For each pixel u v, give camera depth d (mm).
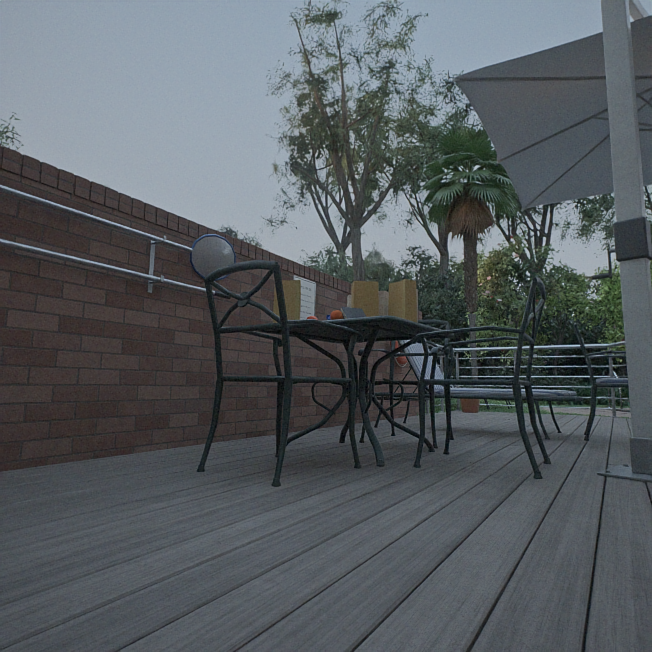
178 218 2940
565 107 3686
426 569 991
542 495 1685
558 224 19000
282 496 1622
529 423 5090
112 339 2504
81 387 2344
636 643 716
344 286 4716
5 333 2067
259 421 3486
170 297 2851
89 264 2353
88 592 864
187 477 1926
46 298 2225
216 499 1567
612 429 4485
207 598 846
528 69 3145
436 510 1469
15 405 2084
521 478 1998
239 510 1436
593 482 1933
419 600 847
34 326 2172
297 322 1928
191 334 2975
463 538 1206
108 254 2515
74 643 697
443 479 1977
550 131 3963
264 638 715
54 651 676
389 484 1856
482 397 3831
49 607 806
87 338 2386
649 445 2065
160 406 2740
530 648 697
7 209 2105
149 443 2661
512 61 2978
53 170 2284
